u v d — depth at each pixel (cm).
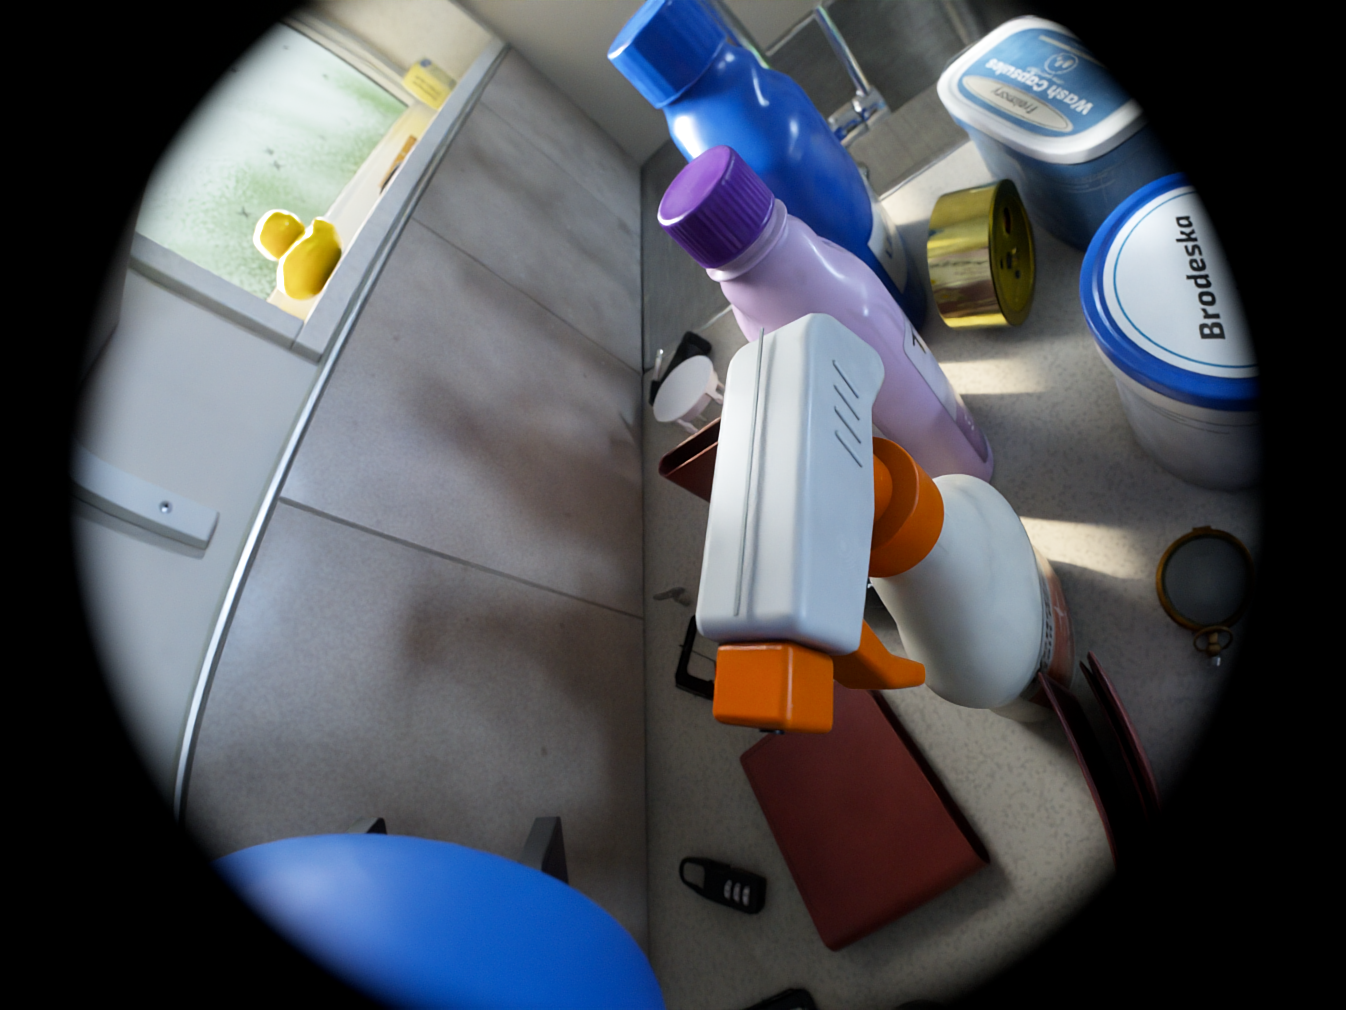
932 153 43.5
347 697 26.5
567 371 52.5
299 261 38.4
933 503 12.7
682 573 45.1
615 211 77.1
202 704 21.6
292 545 27.6
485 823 28.9
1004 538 16.8
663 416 45.4
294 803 22.4
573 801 33.6
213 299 28.9
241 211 48.8
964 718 26.0
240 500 27.2
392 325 38.8
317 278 40.4
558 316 55.4
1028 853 21.3
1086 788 20.8
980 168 38.9
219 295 29.1
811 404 10.1
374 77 72.0
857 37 74.2
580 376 53.8
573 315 57.5
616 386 57.9
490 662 33.7
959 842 22.1
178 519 23.1
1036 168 26.5
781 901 28.3
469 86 61.3
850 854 25.2
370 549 30.9
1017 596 16.1
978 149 33.5
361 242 39.3
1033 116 25.8
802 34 74.4
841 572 9.3
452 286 45.4
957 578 14.5
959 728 26.0
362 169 62.1
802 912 27.2
